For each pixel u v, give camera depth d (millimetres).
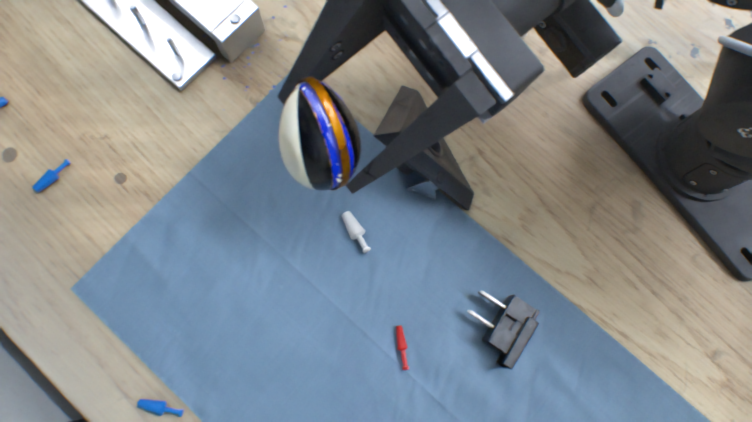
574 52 376
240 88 468
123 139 455
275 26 483
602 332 428
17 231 435
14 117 457
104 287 426
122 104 462
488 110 321
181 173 450
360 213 445
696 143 407
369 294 430
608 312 433
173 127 459
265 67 474
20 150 451
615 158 463
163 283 428
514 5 277
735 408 419
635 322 432
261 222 441
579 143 465
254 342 419
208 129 459
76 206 441
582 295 436
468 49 263
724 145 375
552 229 447
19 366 454
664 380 422
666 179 447
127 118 459
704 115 356
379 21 321
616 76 469
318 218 443
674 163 437
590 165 461
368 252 438
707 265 444
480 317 413
